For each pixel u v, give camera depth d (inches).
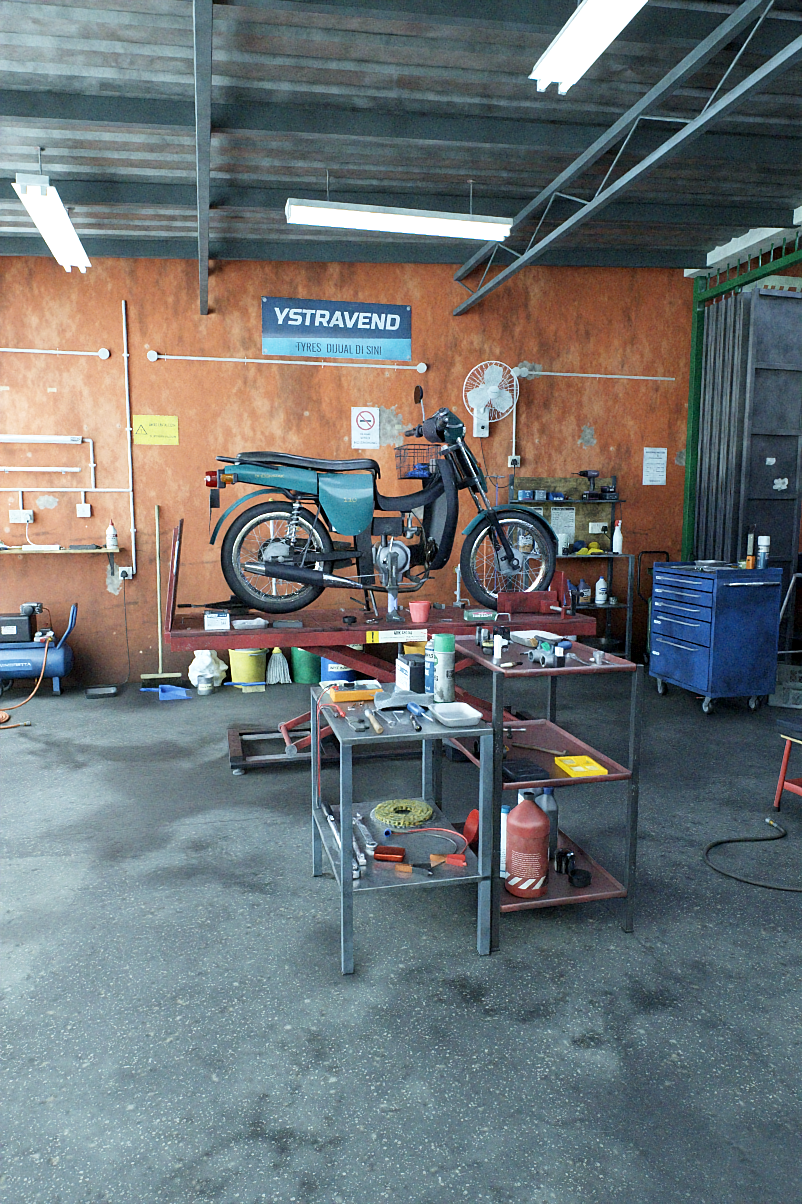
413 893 102.00
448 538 155.37
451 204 181.80
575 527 249.40
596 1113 64.95
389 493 235.42
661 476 255.61
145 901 99.87
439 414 155.67
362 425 230.94
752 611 185.55
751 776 146.66
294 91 132.07
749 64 130.66
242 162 158.80
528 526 166.03
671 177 177.06
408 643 232.29
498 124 146.18
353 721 86.26
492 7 108.13
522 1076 69.17
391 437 233.52
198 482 222.21
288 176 167.88
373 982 82.86
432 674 97.06
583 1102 66.15
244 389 222.08
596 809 130.51
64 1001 79.62
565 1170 59.36
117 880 105.49
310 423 227.50
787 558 240.97
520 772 89.13
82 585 218.31
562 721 184.36
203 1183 58.19
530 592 166.62
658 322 249.01
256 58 122.59
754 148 158.74
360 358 228.50
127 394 214.28
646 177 178.61
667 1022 76.46
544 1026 75.85
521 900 90.65
